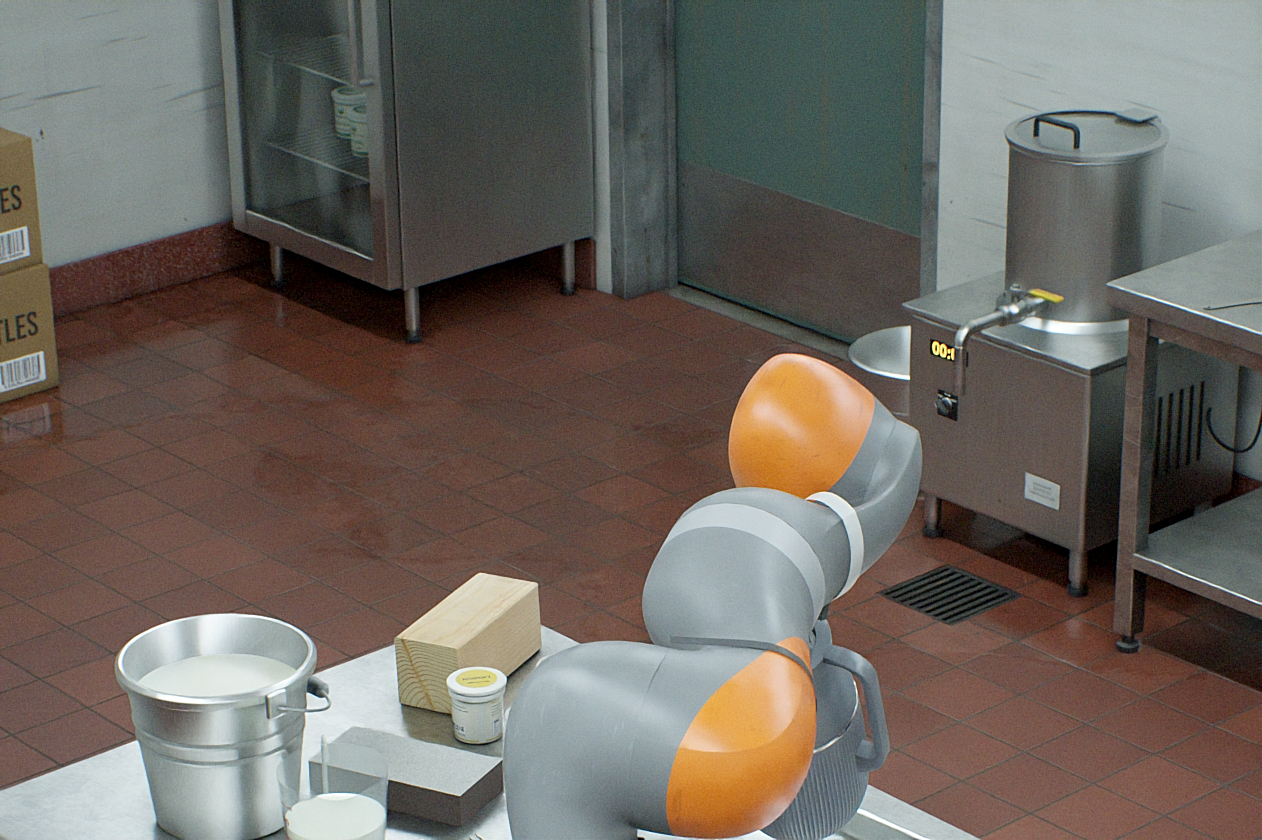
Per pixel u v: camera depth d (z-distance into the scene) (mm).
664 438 7139
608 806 2500
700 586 2606
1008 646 6206
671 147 7847
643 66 7726
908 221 7345
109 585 6503
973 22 6809
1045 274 6302
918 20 7144
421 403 7339
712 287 7907
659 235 7926
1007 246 6386
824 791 3219
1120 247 6263
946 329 6414
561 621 6329
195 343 7693
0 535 6726
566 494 6875
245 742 3714
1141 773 5751
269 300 7946
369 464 7032
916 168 7279
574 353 7602
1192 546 6106
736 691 2492
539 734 2507
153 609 6402
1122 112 6396
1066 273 6282
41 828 3818
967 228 6993
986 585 6454
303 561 6592
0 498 6896
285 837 3792
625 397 7355
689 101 7778
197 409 7325
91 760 3967
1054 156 6190
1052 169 6213
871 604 6378
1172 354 6313
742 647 2539
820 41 7390
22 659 6213
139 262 7959
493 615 4098
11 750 5885
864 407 2793
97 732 5943
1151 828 5576
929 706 5990
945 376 6453
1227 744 5843
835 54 7366
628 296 7921
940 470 6541
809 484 2776
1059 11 6625
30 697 6071
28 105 7639
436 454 7077
